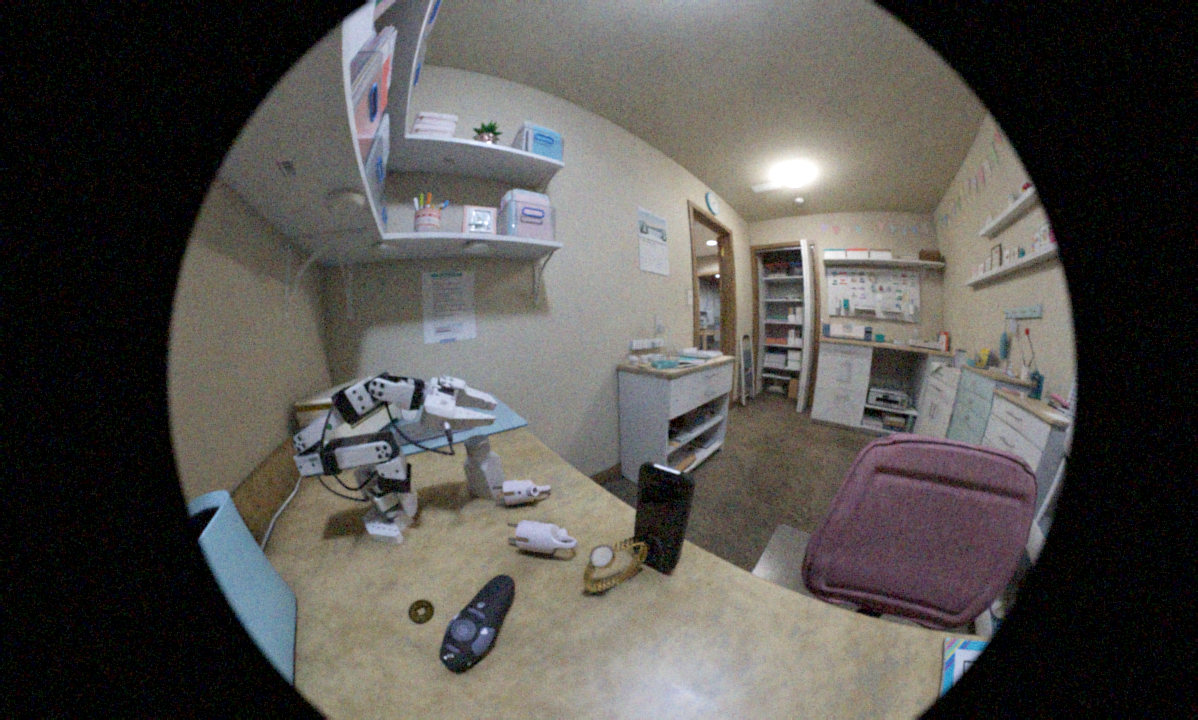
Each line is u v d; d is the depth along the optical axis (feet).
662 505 0.663
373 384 0.630
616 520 0.961
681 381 4.014
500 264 2.980
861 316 6.252
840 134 2.435
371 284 1.867
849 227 5.754
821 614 0.368
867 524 0.749
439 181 2.091
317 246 0.962
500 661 0.322
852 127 2.054
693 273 6.068
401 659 0.205
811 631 0.329
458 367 2.818
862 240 5.545
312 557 0.328
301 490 0.623
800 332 9.180
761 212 7.586
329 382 1.589
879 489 0.744
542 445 1.677
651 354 4.948
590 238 3.892
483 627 0.379
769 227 8.186
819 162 3.712
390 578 0.460
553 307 3.658
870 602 0.594
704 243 12.245
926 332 4.382
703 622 0.468
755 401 9.675
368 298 1.875
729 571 0.641
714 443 5.858
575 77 2.256
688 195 5.672
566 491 1.167
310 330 1.198
